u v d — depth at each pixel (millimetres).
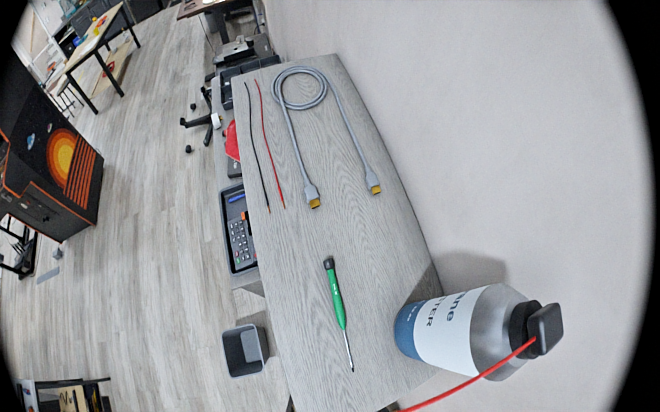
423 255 305
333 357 255
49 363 867
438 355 160
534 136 117
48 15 1407
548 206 116
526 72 107
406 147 310
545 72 91
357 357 256
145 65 2169
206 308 1289
